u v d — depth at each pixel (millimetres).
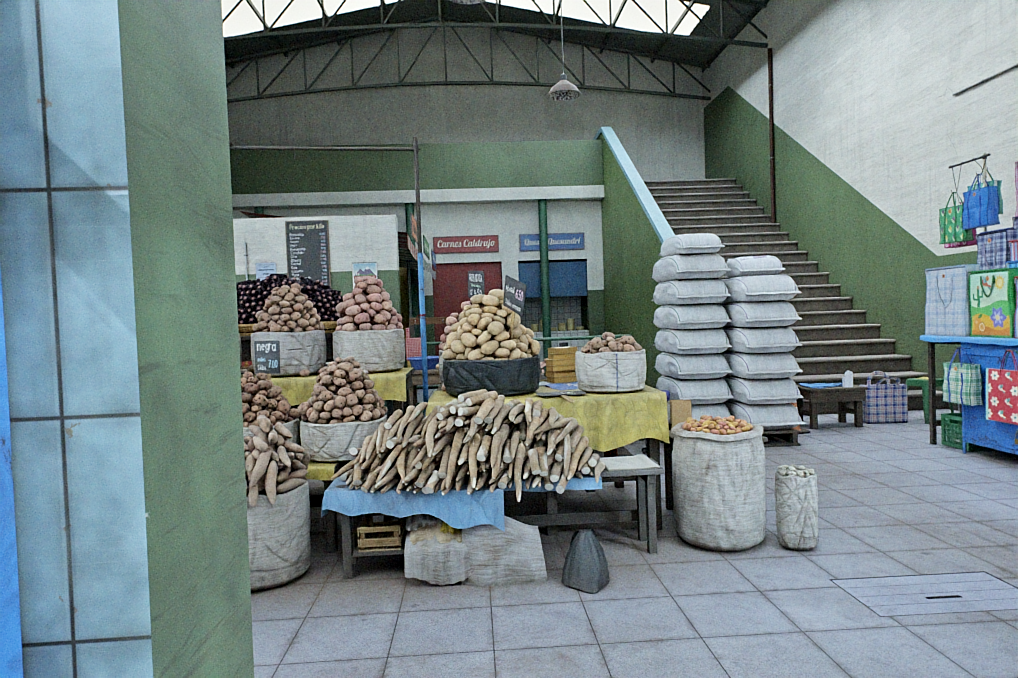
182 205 541
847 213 10179
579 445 3490
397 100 15707
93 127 454
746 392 6360
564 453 3379
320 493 5164
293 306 4493
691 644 2612
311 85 15136
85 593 462
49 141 452
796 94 11604
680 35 12528
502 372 3964
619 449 4893
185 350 536
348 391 3864
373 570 3513
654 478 3586
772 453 6013
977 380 5481
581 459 3457
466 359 4077
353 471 3487
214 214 608
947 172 8048
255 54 15035
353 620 2930
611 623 2812
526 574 3268
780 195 12324
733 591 3090
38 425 457
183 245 540
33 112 451
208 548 567
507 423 3538
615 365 3917
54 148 453
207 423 574
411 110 15731
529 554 3283
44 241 454
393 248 7290
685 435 3645
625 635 2703
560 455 3371
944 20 8017
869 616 2799
